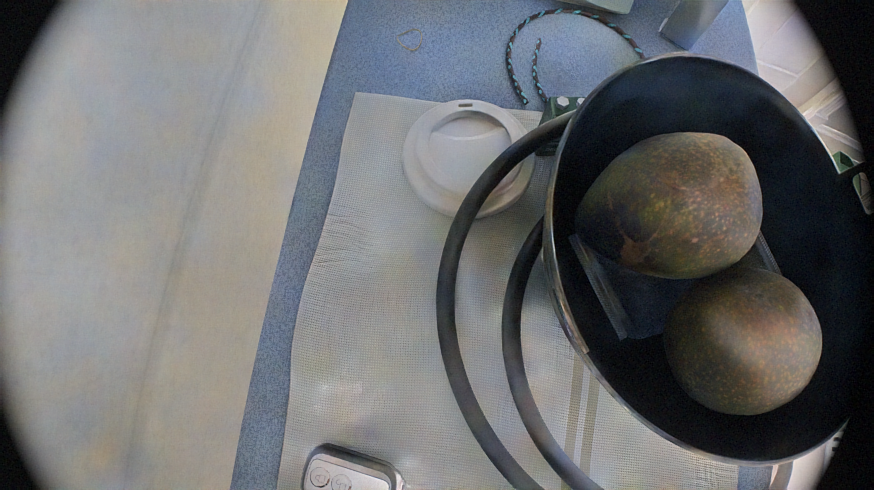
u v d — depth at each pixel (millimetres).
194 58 235
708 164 153
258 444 245
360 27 314
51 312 161
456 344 247
